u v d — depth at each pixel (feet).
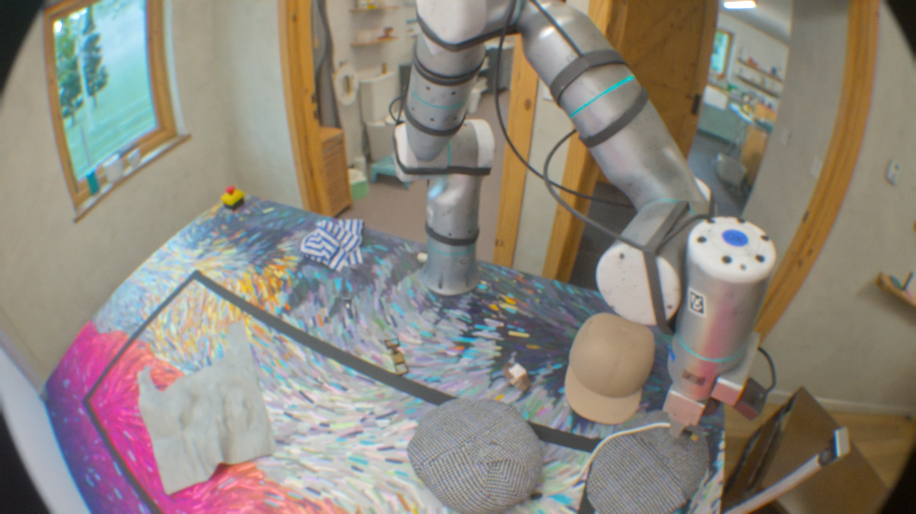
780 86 13.316
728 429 4.268
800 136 3.607
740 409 1.063
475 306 3.009
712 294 0.904
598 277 1.259
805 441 2.485
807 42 2.836
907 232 1.734
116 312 2.467
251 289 2.982
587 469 1.919
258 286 3.020
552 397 2.356
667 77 7.806
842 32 1.720
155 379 2.048
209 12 4.071
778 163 4.429
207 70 4.682
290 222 3.825
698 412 1.207
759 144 10.834
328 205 6.210
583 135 1.364
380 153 10.511
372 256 3.439
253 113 5.142
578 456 1.997
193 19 3.827
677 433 1.466
